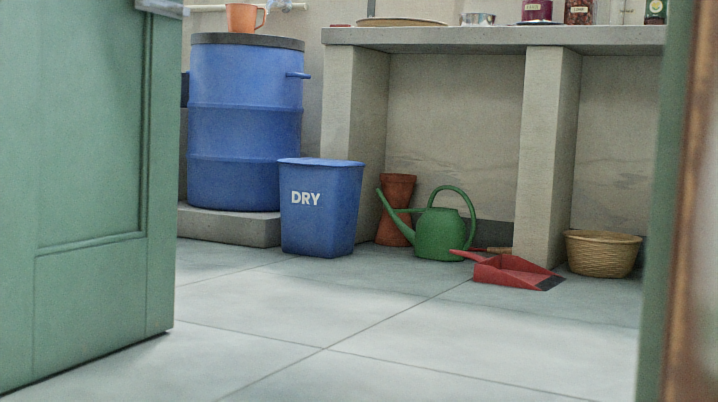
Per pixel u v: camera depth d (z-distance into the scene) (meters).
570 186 2.653
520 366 1.472
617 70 2.606
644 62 2.568
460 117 2.854
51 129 1.241
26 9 1.159
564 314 1.911
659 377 0.733
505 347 1.595
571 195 2.680
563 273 2.464
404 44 2.578
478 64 2.812
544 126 2.413
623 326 1.822
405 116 2.948
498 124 2.794
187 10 1.506
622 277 2.425
